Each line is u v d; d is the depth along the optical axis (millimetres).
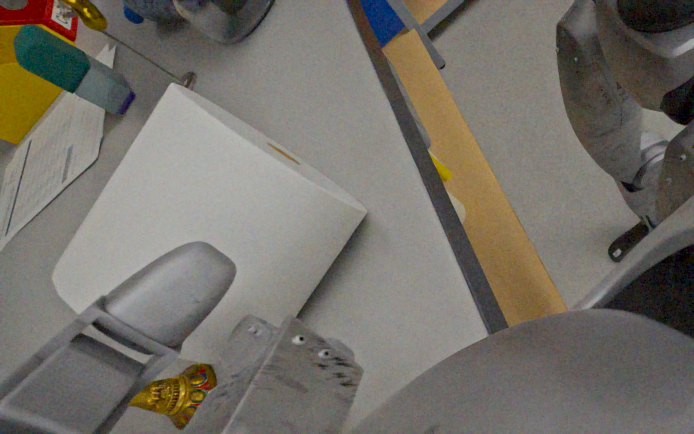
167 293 122
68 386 105
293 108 308
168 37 470
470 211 1096
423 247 215
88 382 109
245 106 343
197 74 405
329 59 303
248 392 84
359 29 296
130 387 117
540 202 1236
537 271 961
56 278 168
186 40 442
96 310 114
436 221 216
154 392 242
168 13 443
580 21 453
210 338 180
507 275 995
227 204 162
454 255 206
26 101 611
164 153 159
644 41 343
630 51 360
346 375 108
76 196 471
